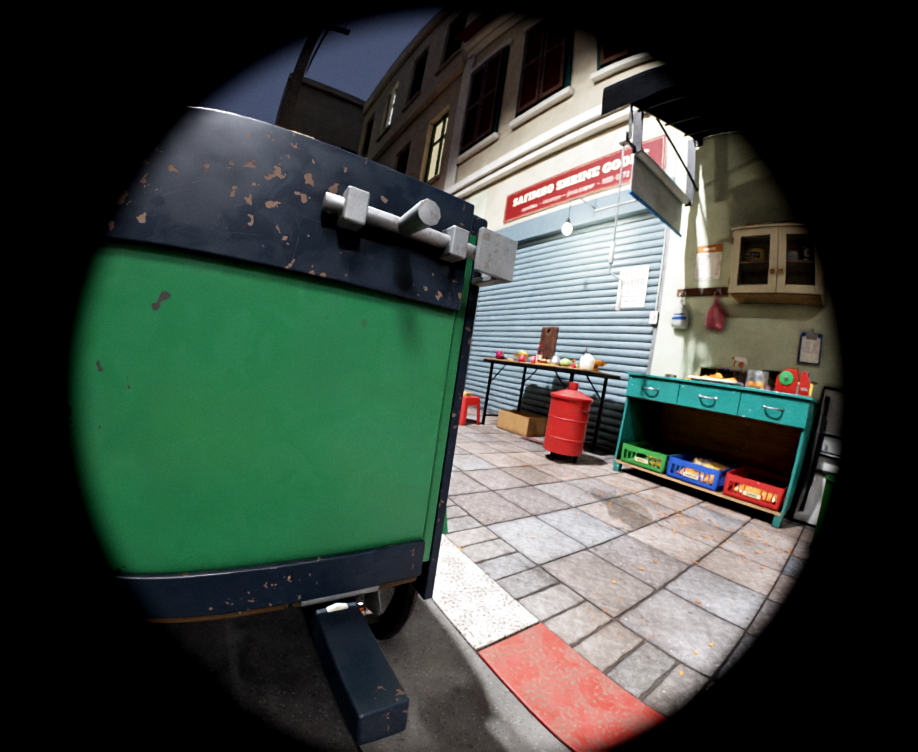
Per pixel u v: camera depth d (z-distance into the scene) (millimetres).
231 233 199
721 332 2461
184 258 192
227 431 222
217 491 223
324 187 225
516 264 4573
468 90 5705
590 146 3547
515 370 4443
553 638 788
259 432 234
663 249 2893
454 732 518
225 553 230
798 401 1606
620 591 1019
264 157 200
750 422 2249
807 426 1641
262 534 244
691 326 2656
